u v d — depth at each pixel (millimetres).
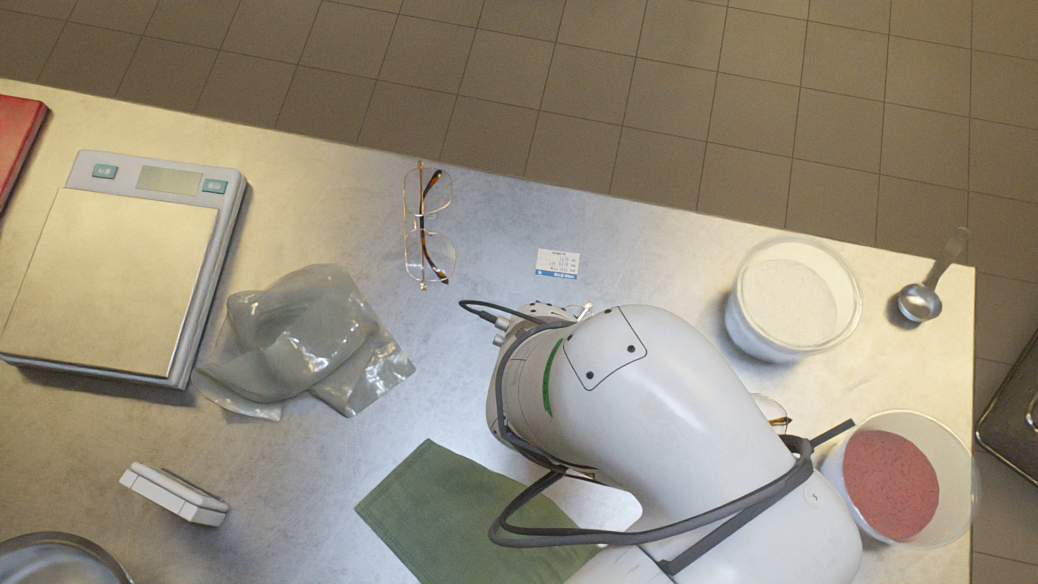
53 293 796
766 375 810
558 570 741
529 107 1922
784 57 1973
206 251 814
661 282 845
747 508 327
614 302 837
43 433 789
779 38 1993
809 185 1848
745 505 322
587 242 862
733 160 1871
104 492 769
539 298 839
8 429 790
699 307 836
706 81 1948
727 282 846
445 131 1898
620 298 839
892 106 1923
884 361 815
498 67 1962
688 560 323
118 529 757
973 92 1937
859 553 343
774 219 1817
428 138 1891
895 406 799
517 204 878
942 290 842
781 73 1956
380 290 842
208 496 727
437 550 748
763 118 1911
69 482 772
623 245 860
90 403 799
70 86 1941
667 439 332
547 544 381
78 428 790
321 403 799
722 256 856
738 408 340
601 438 344
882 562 747
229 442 786
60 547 706
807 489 338
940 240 1799
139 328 783
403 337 824
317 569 744
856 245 861
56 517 760
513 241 862
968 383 807
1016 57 1973
